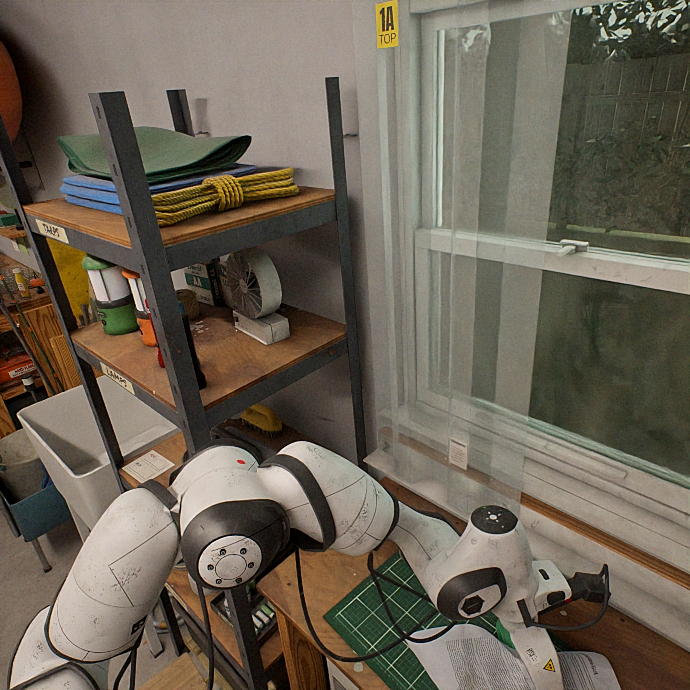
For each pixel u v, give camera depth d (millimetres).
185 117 1399
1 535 2510
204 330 1282
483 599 769
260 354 1144
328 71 1070
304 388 1597
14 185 1174
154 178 977
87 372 1400
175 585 1577
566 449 1064
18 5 1970
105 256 934
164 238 833
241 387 1028
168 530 614
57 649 620
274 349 1161
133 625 628
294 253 1377
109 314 1267
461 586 761
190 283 1448
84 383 1381
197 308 1345
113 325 1280
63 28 1797
